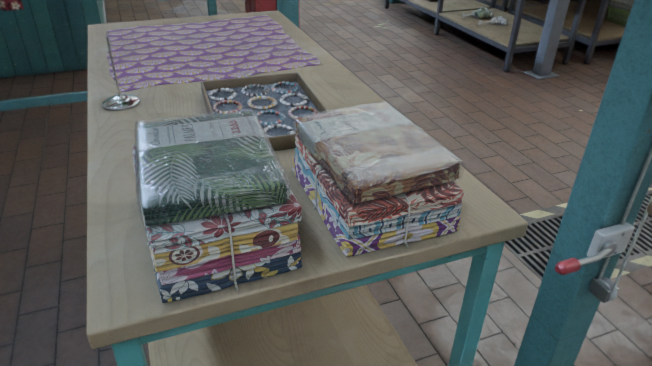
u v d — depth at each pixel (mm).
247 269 707
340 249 783
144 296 692
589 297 837
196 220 656
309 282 732
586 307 851
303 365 1304
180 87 1308
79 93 2743
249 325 1411
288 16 2038
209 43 1610
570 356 923
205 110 1194
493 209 880
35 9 3329
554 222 2201
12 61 3433
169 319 672
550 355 900
